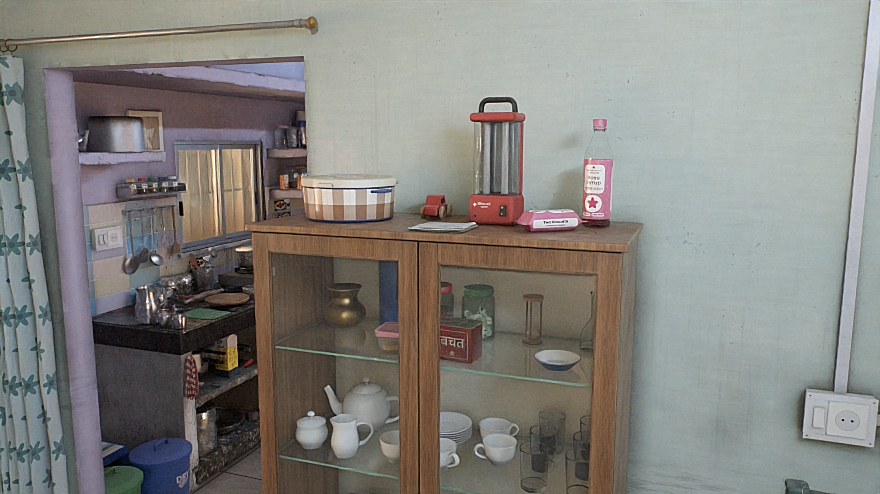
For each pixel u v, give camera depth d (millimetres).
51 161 2403
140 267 3930
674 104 1654
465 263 1496
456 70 1834
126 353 3514
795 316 1627
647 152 1692
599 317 1409
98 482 2675
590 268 1401
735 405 1704
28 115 2406
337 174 2006
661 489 1800
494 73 1799
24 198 2343
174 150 4147
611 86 1700
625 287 1478
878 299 1561
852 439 1588
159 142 4005
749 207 1628
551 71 1747
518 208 1650
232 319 3722
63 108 2436
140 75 3137
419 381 1590
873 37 1481
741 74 1594
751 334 1668
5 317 2414
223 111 4555
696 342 1716
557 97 1751
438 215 1870
